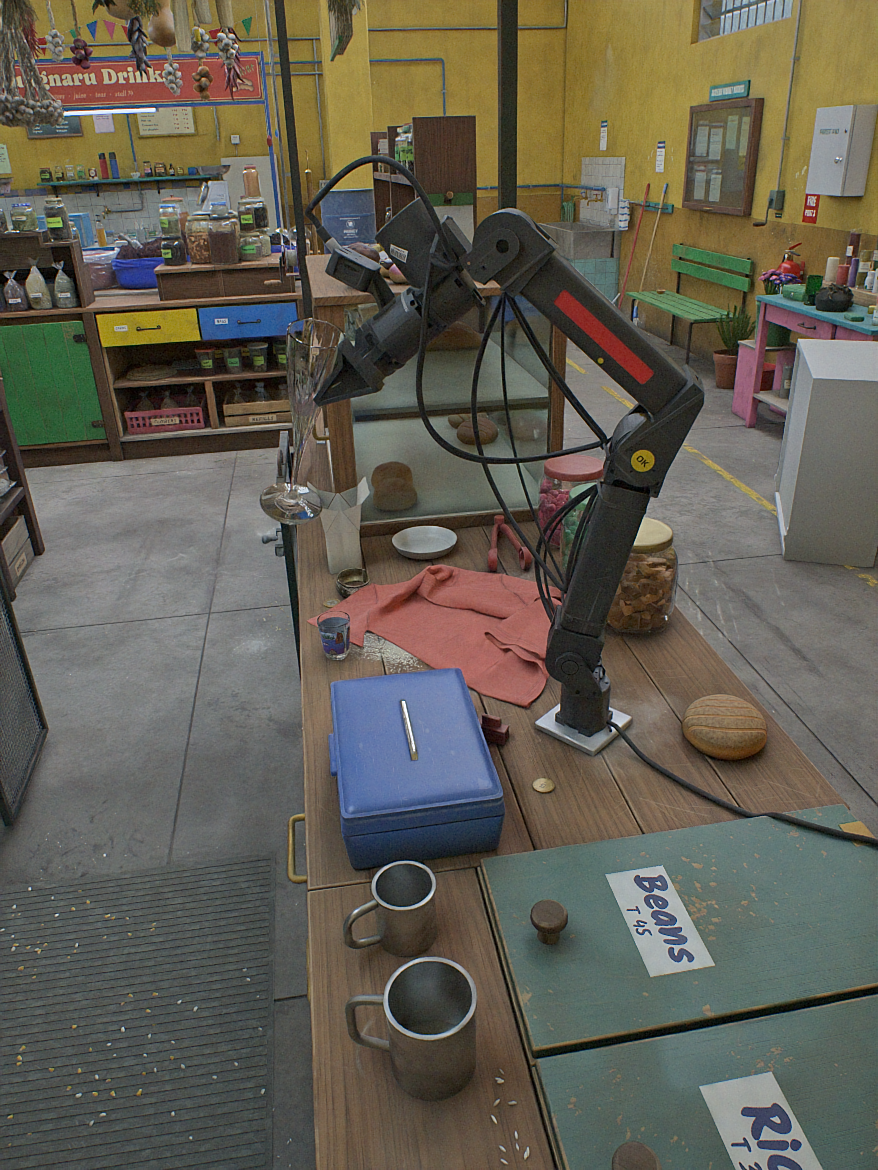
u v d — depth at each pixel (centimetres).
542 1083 64.4
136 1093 155.8
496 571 147.1
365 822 83.1
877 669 275.2
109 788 234.5
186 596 337.2
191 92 716.3
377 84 914.6
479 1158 60.9
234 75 545.3
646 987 71.6
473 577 144.7
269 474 464.3
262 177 883.3
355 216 472.1
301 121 918.9
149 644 304.4
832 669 276.2
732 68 590.2
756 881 81.5
